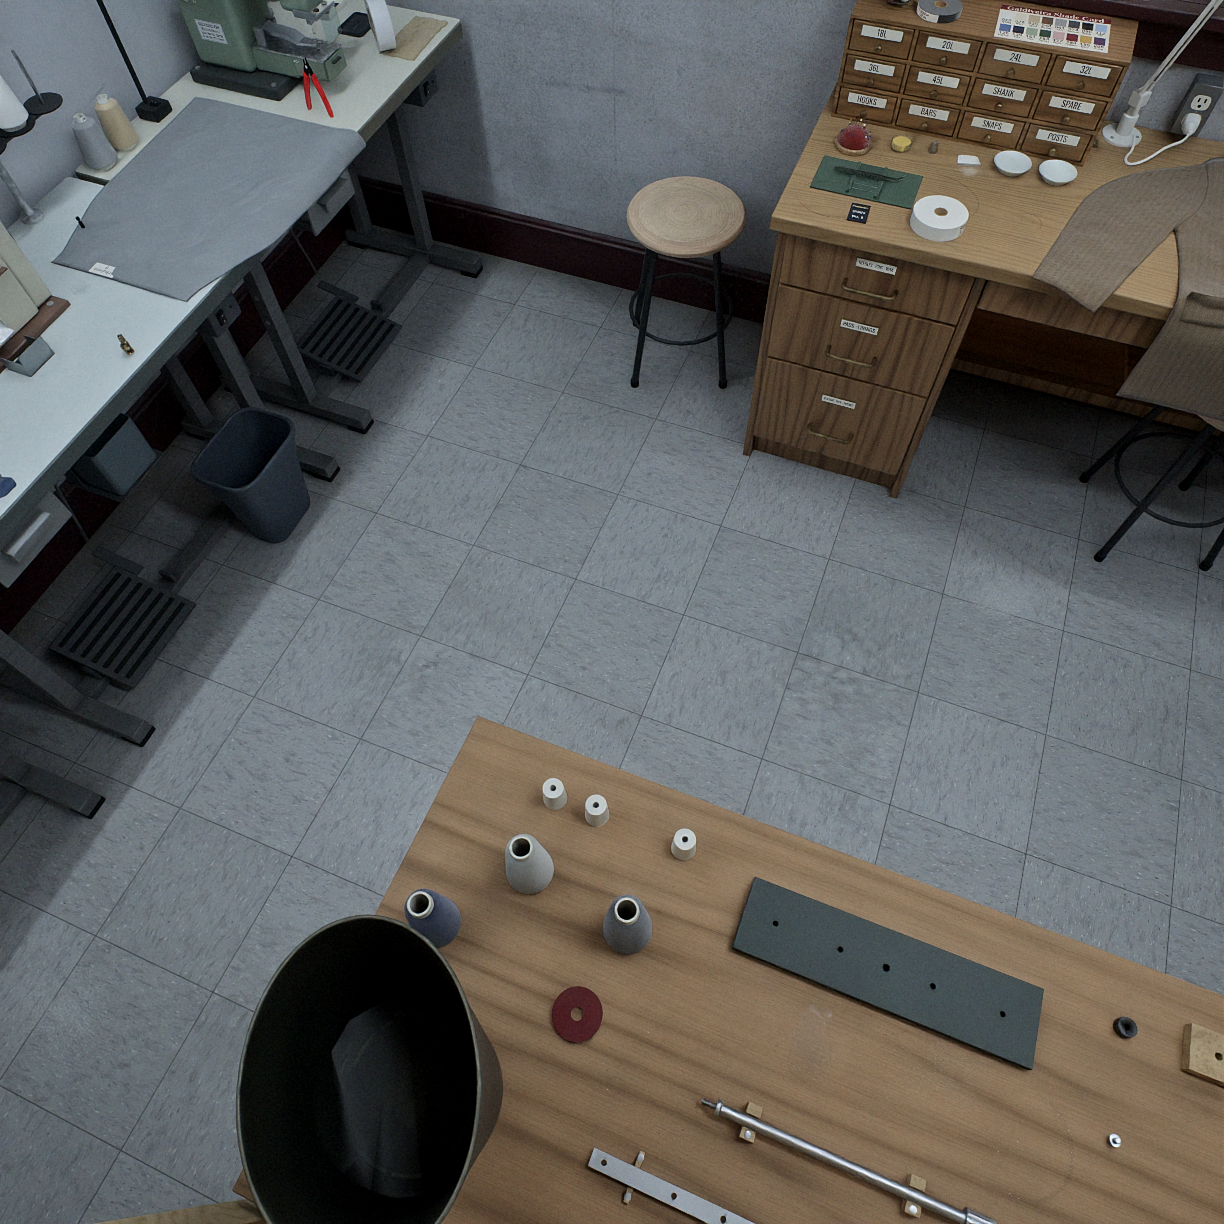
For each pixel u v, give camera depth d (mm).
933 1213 933
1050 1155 958
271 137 2103
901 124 1995
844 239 1843
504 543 2423
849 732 2120
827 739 2112
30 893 1964
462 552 2410
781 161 2392
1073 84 1805
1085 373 2528
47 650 2279
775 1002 1041
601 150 2572
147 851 2007
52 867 1992
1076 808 2015
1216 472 2499
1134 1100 982
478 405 2685
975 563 2359
